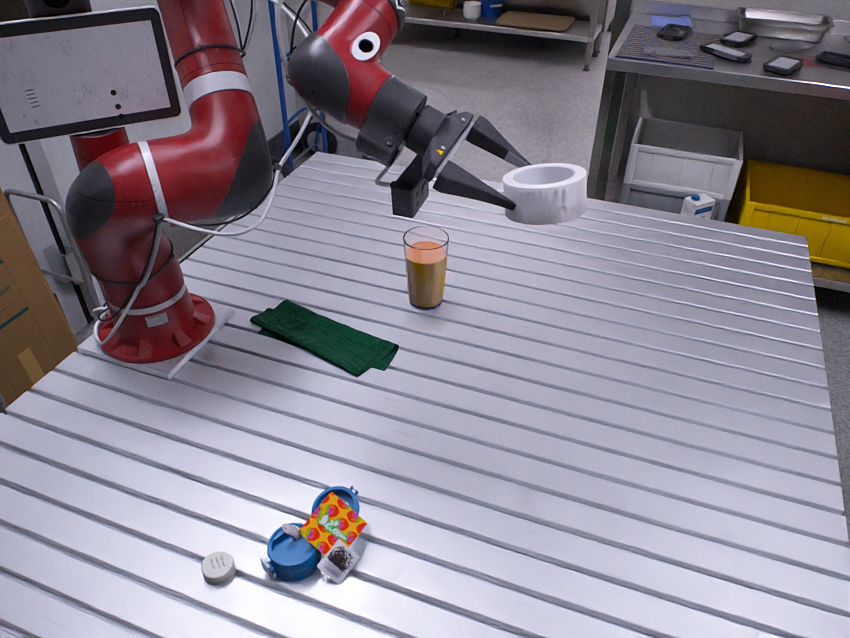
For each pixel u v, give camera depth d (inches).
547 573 34.35
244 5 113.93
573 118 161.02
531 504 37.73
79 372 46.10
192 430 41.95
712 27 98.12
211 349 48.13
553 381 45.73
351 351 47.87
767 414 43.37
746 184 99.44
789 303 53.03
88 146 38.77
